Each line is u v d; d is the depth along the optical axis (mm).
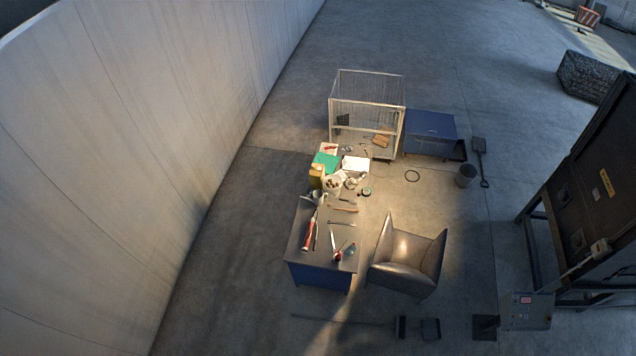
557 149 4553
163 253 3063
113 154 2202
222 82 3934
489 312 2931
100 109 1979
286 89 5877
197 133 3527
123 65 2130
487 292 3092
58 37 1437
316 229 2854
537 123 5029
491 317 2881
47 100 1473
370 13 8636
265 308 3153
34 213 1460
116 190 2283
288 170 4473
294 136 4952
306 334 2951
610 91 1888
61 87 1567
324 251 2699
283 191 4223
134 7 2068
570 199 2445
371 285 3286
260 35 4905
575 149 2447
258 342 2898
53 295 1595
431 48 6975
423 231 3703
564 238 2466
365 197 3071
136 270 2603
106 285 2179
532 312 2014
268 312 3122
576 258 2202
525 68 6462
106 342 2117
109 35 1892
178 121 3096
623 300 2438
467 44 7212
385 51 6841
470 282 3200
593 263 1939
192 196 3595
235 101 4435
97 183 2051
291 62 6611
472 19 8573
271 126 5148
